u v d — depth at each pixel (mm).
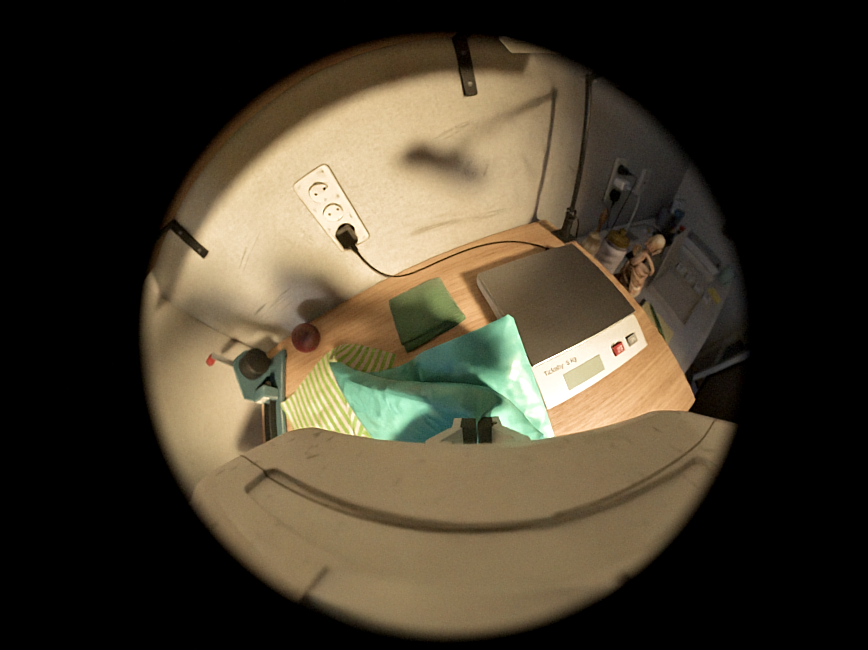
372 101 122
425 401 147
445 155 237
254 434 309
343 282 399
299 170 167
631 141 183
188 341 189
